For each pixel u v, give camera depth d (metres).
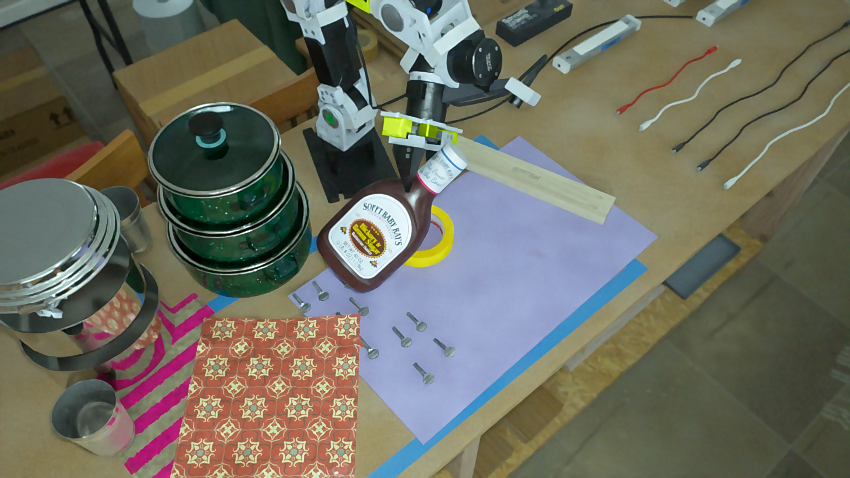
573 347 0.966
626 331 1.761
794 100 1.273
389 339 0.969
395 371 0.939
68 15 2.846
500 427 1.606
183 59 1.543
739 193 1.140
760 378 1.866
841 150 2.387
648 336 1.753
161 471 0.855
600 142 1.211
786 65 1.340
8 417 0.902
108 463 0.866
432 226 1.091
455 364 0.945
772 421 1.792
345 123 1.054
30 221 0.768
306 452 0.869
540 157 1.183
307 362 0.949
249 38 1.589
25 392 0.923
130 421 0.856
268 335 0.975
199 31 2.485
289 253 0.975
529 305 1.003
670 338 1.939
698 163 1.181
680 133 1.225
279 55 2.230
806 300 2.016
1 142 2.116
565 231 1.086
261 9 2.158
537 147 1.203
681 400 1.827
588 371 1.693
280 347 0.963
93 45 2.727
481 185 1.144
